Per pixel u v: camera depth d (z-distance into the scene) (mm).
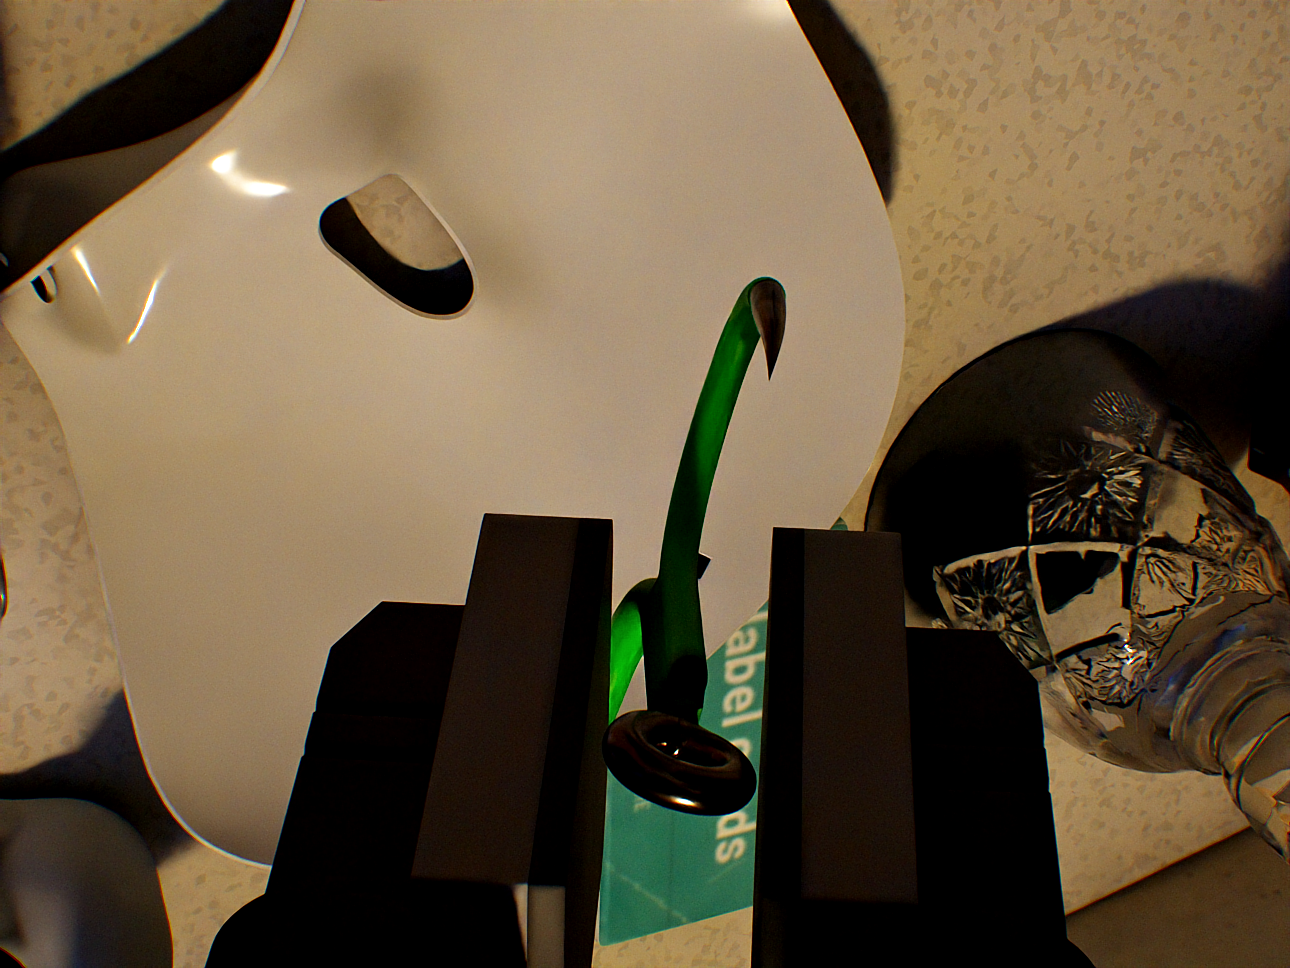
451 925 129
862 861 136
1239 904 670
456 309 527
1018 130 558
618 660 173
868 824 139
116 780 546
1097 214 576
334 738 151
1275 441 604
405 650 159
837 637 153
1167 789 666
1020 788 150
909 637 162
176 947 571
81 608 524
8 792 537
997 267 572
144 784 549
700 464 165
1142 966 660
